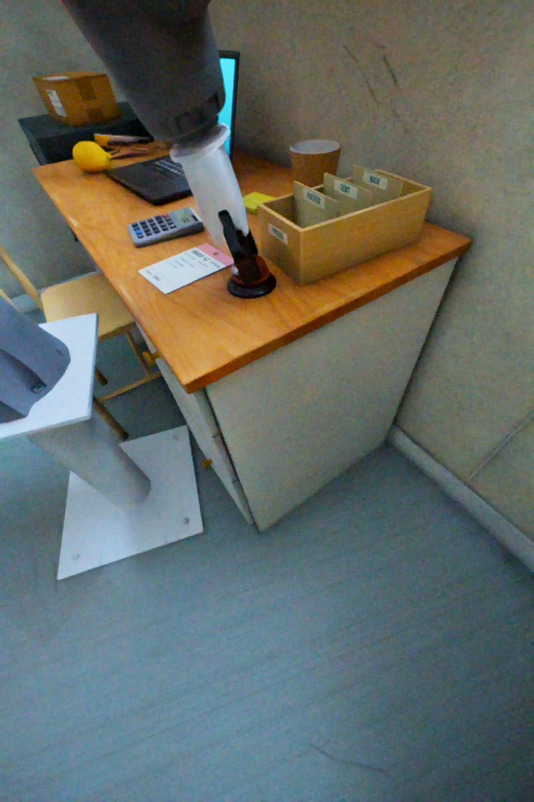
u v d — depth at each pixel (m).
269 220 0.507
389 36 0.552
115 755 0.707
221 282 0.532
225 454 0.607
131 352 1.556
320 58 0.675
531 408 0.672
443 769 0.673
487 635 0.810
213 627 0.846
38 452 1.216
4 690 0.785
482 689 0.747
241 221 0.394
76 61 1.348
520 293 0.582
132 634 0.844
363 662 0.788
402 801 0.648
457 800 0.646
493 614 0.836
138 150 1.042
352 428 0.874
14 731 0.738
